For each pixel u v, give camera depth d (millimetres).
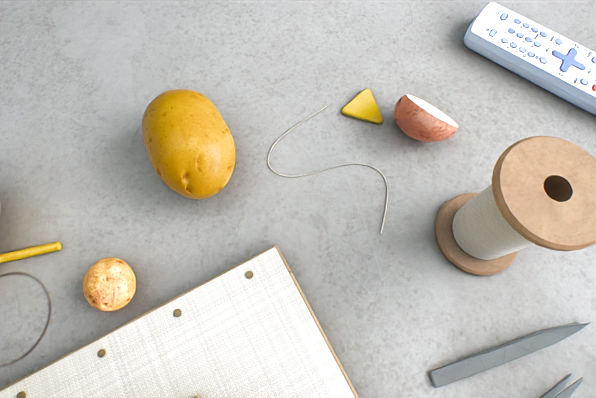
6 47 377
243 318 267
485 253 272
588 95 334
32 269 297
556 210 201
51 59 372
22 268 297
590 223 198
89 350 258
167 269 298
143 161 332
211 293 273
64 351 276
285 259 301
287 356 258
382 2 400
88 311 286
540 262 301
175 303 270
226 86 360
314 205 317
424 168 330
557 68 343
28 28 386
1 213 314
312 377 253
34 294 290
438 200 319
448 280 295
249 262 281
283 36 382
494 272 291
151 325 264
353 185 324
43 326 282
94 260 300
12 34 383
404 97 316
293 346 260
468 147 338
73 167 329
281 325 265
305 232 309
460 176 327
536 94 359
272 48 377
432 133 310
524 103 355
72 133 342
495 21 362
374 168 329
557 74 340
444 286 294
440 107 353
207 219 313
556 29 388
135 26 387
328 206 317
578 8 399
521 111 352
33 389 249
